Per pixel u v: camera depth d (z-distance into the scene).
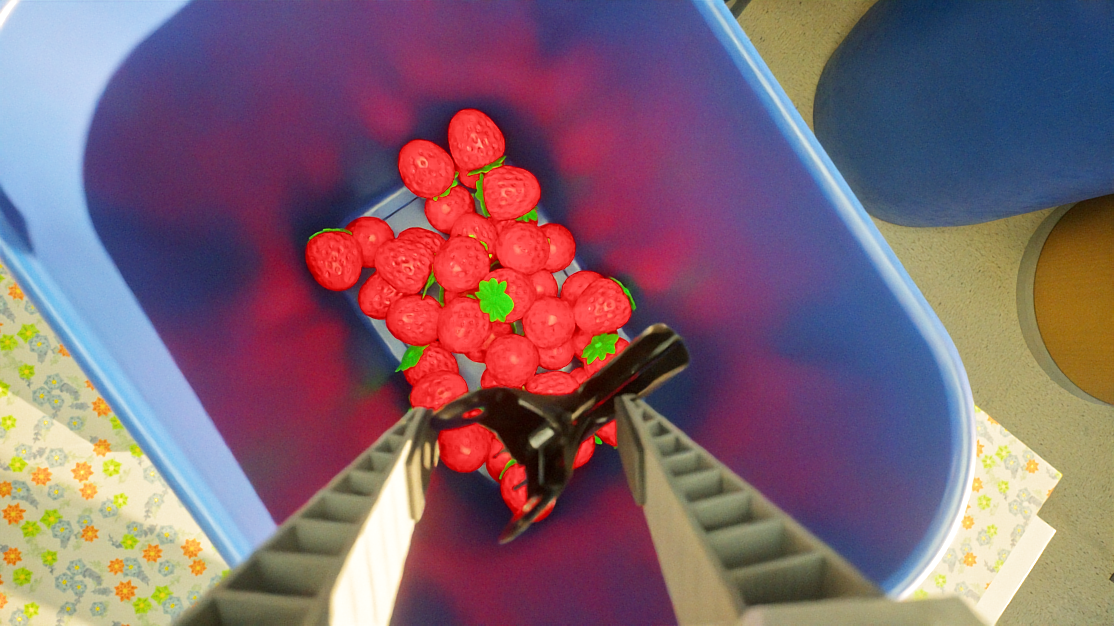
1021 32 0.942
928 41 1.120
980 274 1.605
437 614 0.313
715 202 0.309
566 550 0.427
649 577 0.334
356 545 0.095
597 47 0.316
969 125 1.100
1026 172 1.099
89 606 0.556
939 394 0.242
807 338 0.315
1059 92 0.934
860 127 1.349
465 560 0.401
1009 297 1.612
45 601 0.552
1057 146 1.007
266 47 0.308
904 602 0.070
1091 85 0.892
